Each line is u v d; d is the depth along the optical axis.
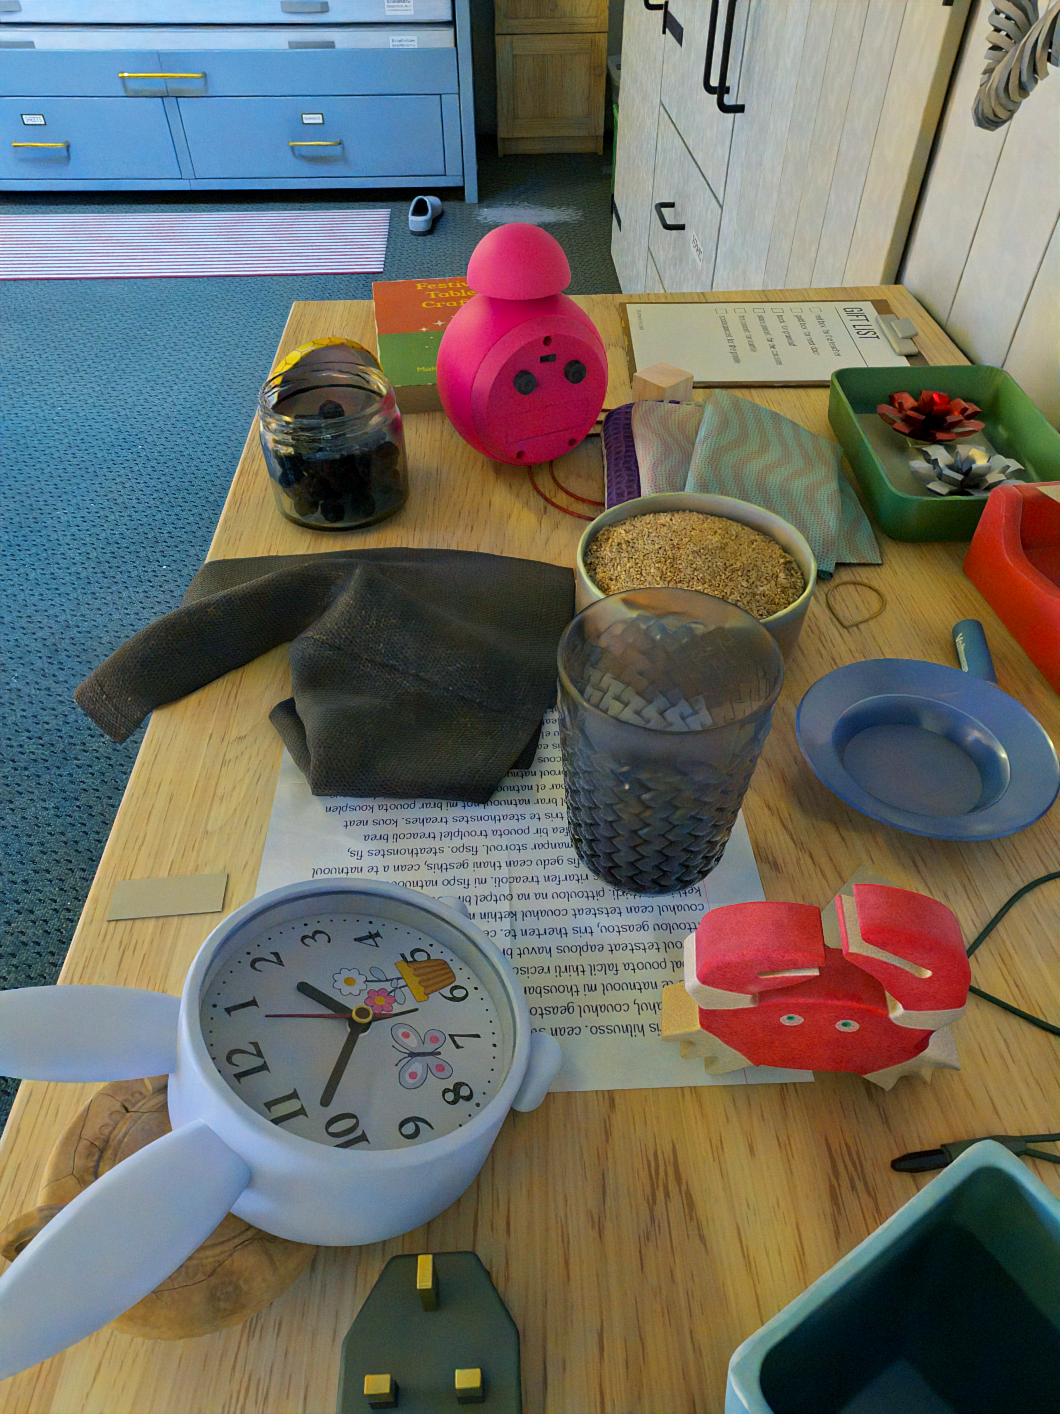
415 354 0.703
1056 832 0.406
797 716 0.423
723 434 0.571
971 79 0.748
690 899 0.382
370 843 0.404
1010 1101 0.324
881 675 0.447
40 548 1.872
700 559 0.459
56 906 1.272
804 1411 0.252
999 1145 0.228
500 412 0.576
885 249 0.886
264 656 0.493
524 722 0.447
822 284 1.054
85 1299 0.218
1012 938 0.369
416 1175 0.256
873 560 0.544
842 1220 0.298
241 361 2.477
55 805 1.398
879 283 0.904
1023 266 0.680
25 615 1.720
